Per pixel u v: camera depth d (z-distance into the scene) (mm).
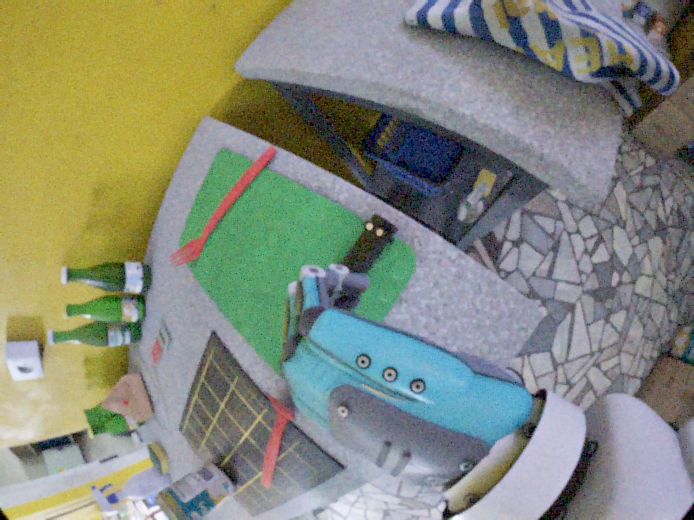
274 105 422
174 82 238
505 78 127
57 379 217
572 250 680
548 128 114
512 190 223
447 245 152
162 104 246
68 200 185
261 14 253
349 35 192
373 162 931
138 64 173
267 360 200
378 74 173
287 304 84
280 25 249
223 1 192
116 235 291
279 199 209
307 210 195
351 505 921
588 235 646
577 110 102
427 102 160
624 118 509
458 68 144
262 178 222
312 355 54
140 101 213
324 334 50
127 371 426
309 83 238
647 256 477
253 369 210
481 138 157
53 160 138
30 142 93
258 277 211
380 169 867
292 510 179
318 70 201
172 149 309
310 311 57
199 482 178
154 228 335
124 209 285
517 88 124
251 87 353
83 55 98
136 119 225
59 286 209
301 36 223
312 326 54
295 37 228
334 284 84
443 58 149
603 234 610
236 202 234
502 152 153
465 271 145
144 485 256
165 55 196
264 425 198
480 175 689
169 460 320
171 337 285
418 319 155
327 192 192
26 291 144
